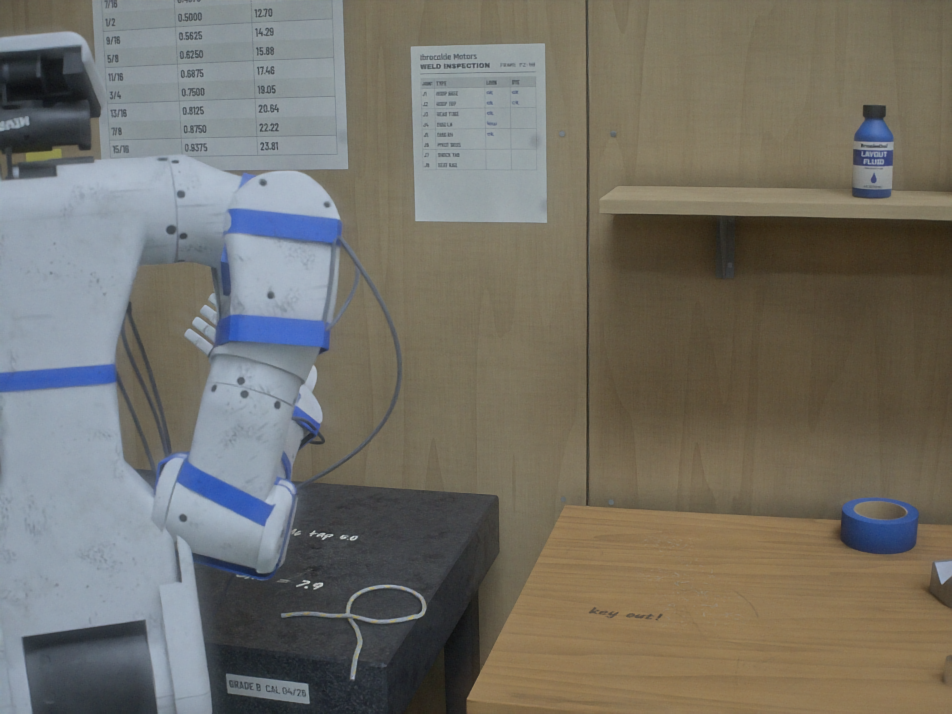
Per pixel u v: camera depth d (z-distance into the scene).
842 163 1.805
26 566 1.080
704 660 1.464
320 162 2.000
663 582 1.695
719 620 1.571
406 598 1.615
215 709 1.507
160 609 1.127
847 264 1.837
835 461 1.911
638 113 1.861
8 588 1.075
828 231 1.833
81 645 1.111
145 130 2.062
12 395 1.063
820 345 1.875
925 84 1.748
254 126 2.013
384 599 1.613
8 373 1.059
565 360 1.979
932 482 1.881
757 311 1.887
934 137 1.763
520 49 1.880
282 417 1.123
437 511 1.934
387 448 2.090
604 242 1.920
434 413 2.055
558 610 1.616
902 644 1.479
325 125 1.983
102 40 2.043
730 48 1.805
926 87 1.749
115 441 1.100
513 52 1.884
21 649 1.084
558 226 1.931
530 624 1.577
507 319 1.987
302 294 1.107
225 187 1.119
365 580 1.675
